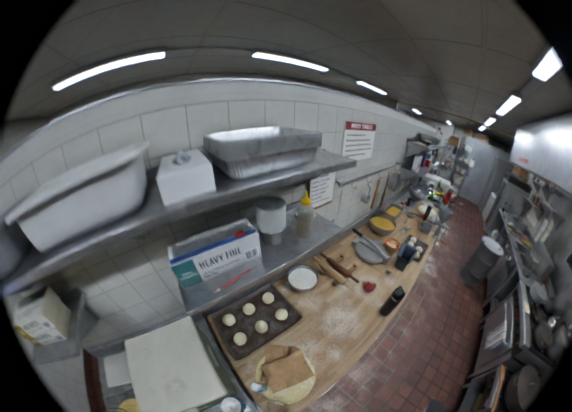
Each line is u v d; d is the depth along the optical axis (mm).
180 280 475
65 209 148
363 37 983
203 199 341
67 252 151
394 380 1025
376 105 1065
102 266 406
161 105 383
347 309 965
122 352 488
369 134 1147
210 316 876
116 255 444
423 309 1673
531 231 1343
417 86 2083
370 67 1809
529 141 779
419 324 1510
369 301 1003
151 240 537
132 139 367
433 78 1444
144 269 548
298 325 880
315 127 822
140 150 246
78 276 323
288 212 940
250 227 623
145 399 248
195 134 503
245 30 950
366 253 1326
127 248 473
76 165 253
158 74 1525
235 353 705
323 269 1193
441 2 246
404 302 1811
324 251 1415
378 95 4119
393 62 1401
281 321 897
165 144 450
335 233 797
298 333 837
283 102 652
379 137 1272
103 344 427
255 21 817
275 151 419
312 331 847
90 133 256
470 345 1049
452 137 3843
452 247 2622
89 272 363
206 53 1315
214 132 543
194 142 513
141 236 452
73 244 172
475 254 1788
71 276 296
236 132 560
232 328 830
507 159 2950
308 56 1706
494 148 3271
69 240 170
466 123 3744
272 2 584
